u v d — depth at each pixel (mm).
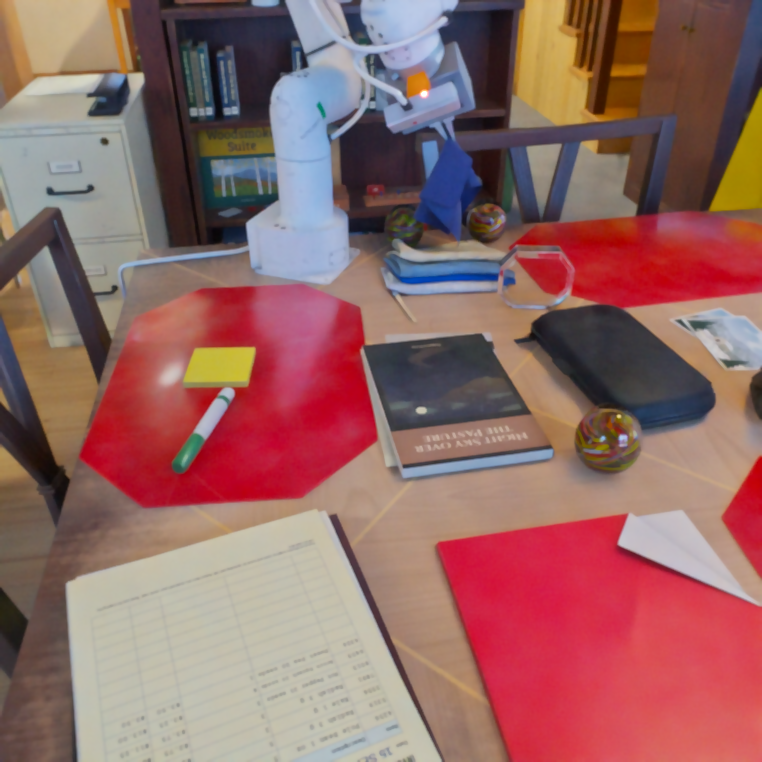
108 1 4715
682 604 579
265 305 1019
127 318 996
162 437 772
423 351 887
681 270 1103
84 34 5322
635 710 505
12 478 1841
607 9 3773
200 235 2611
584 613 573
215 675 515
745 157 2061
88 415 2062
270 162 2675
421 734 478
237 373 859
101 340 1015
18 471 1863
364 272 1111
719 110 2642
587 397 821
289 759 464
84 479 721
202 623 552
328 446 757
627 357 832
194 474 722
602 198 3495
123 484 710
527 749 482
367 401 824
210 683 509
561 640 552
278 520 643
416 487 707
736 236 1210
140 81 2418
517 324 974
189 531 661
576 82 4256
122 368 885
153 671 518
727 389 843
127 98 2195
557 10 4428
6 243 872
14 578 1570
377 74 2462
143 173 2247
